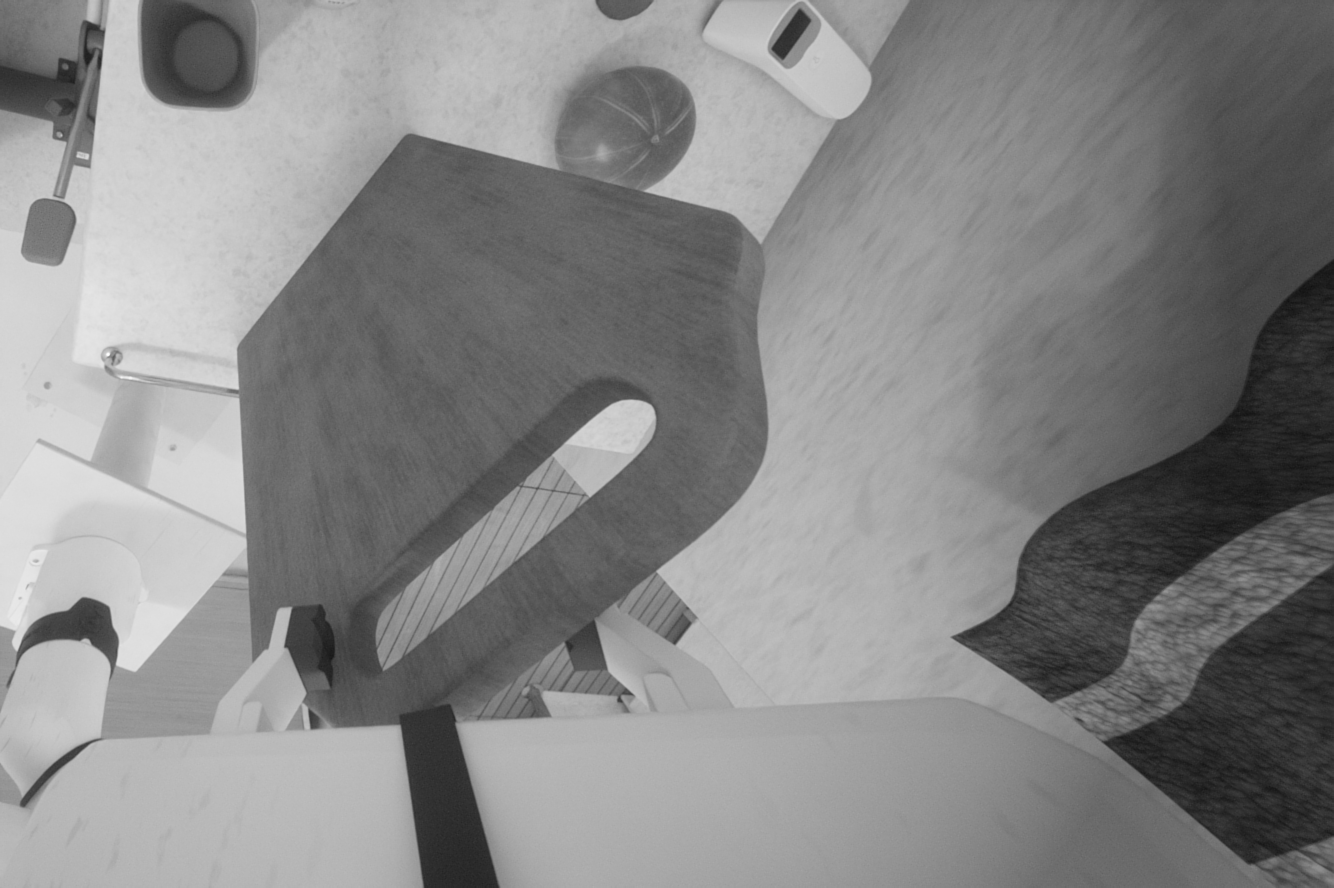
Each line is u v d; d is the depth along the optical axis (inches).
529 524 66.57
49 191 41.99
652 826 3.40
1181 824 2.69
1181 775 8.78
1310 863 7.73
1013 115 14.09
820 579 16.21
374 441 8.51
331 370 11.13
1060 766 3.01
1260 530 8.24
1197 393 10.84
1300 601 7.83
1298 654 7.73
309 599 7.70
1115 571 9.31
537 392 6.37
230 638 55.96
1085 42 13.13
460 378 7.63
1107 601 9.40
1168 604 8.76
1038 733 3.20
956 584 13.52
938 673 13.54
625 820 3.48
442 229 10.53
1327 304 8.08
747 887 3.03
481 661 5.14
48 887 4.31
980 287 14.09
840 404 16.54
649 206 6.51
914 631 14.09
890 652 14.45
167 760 4.97
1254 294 10.46
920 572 14.18
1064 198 12.99
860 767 3.32
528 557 5.31
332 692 6.41
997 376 13.51
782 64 14.17
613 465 24.27
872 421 15.72
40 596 26.33
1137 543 9.18
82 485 27.64
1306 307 8.23
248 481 11.47
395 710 5.58
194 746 5.04
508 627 5.08
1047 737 3.17
